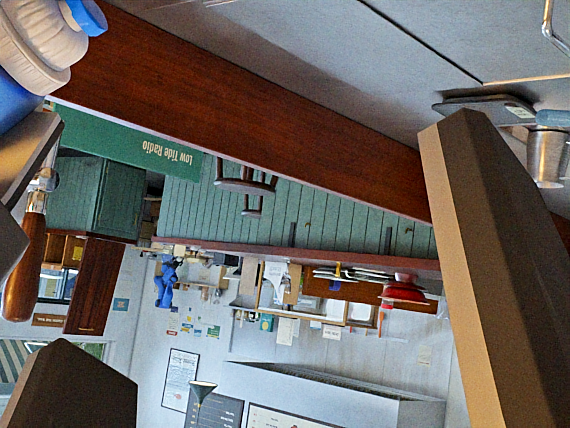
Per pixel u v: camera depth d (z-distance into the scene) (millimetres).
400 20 939
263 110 1299
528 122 1286
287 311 5844
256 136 1288
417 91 1203
